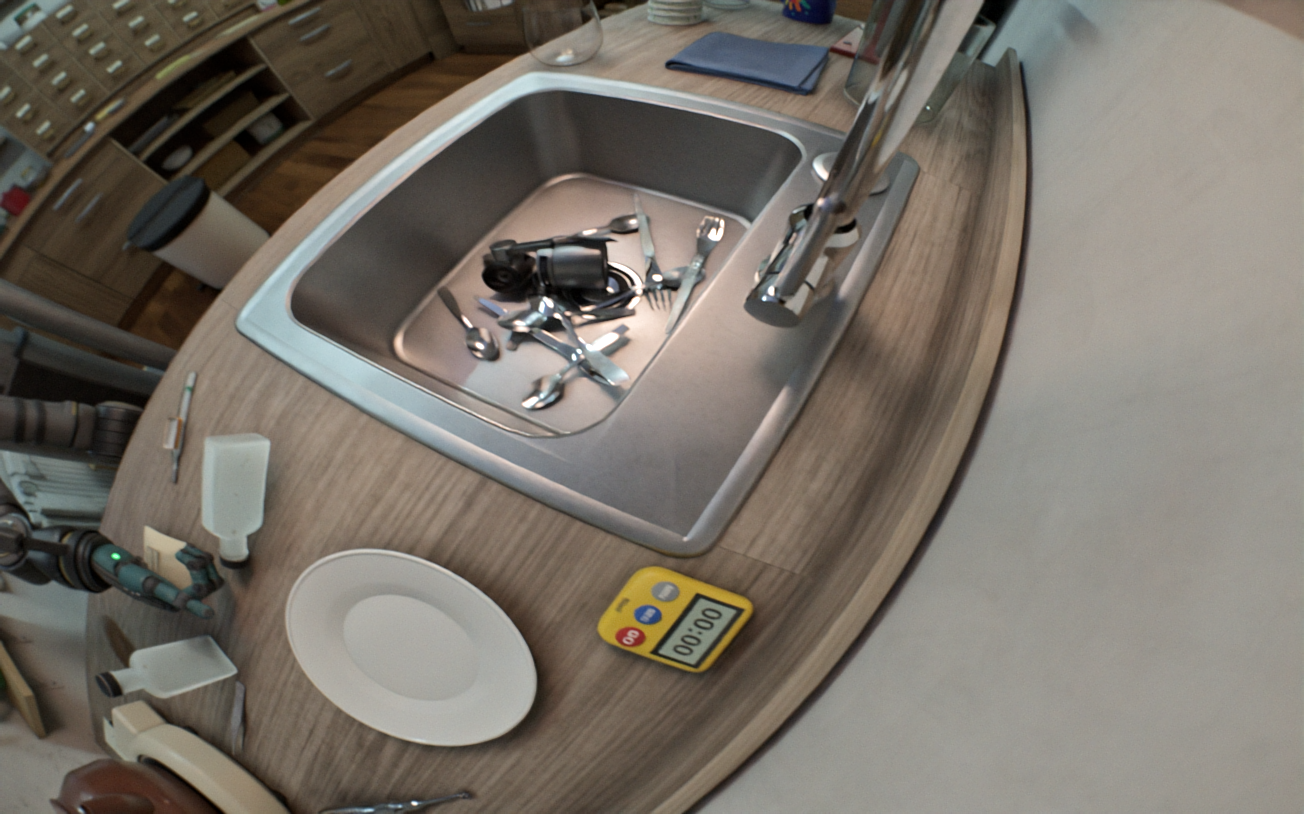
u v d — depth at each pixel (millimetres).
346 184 352
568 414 443
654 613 227
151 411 281
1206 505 71
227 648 218
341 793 175
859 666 181
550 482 265
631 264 495
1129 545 93
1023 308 249
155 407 282
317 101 1449
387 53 1521
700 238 503
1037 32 347
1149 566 80
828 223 148
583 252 426
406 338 470
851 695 166
